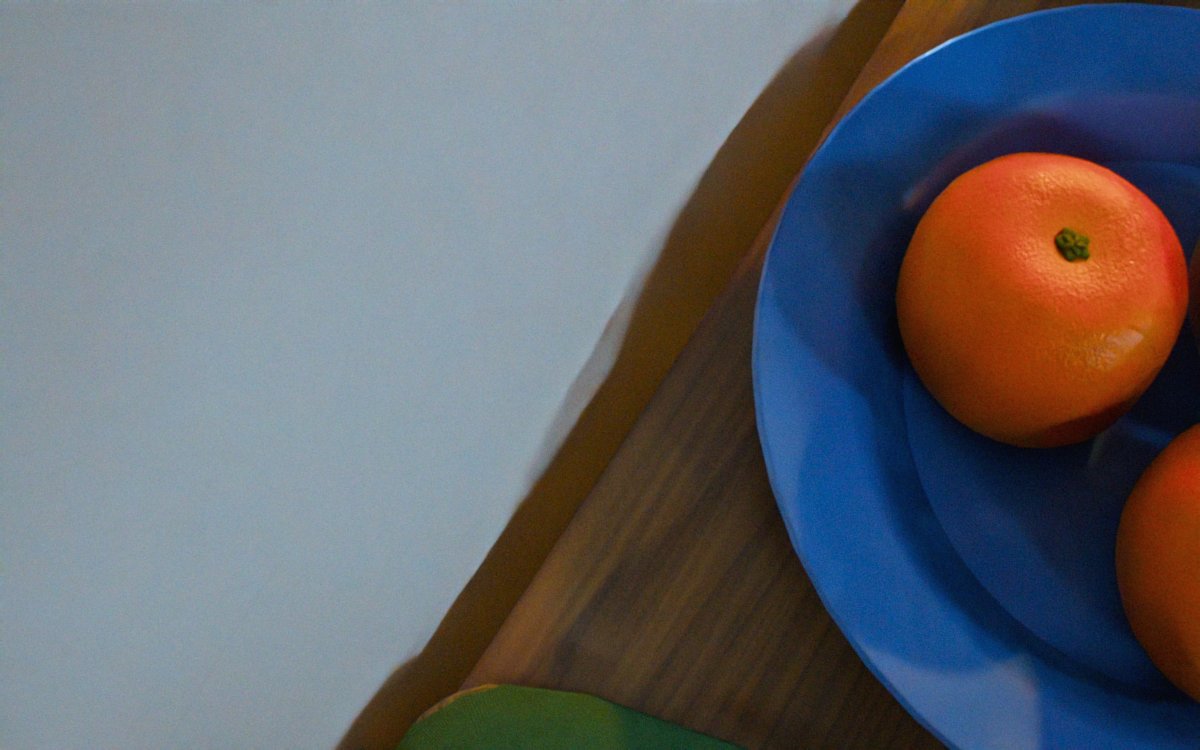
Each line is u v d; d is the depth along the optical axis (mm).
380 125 147
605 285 250
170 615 155
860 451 231
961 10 308
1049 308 205
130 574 142
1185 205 265
